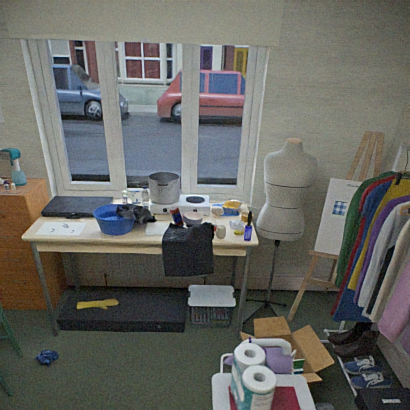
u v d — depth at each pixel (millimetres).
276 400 1329
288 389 1374
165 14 2313
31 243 2415
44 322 3023
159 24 2342
